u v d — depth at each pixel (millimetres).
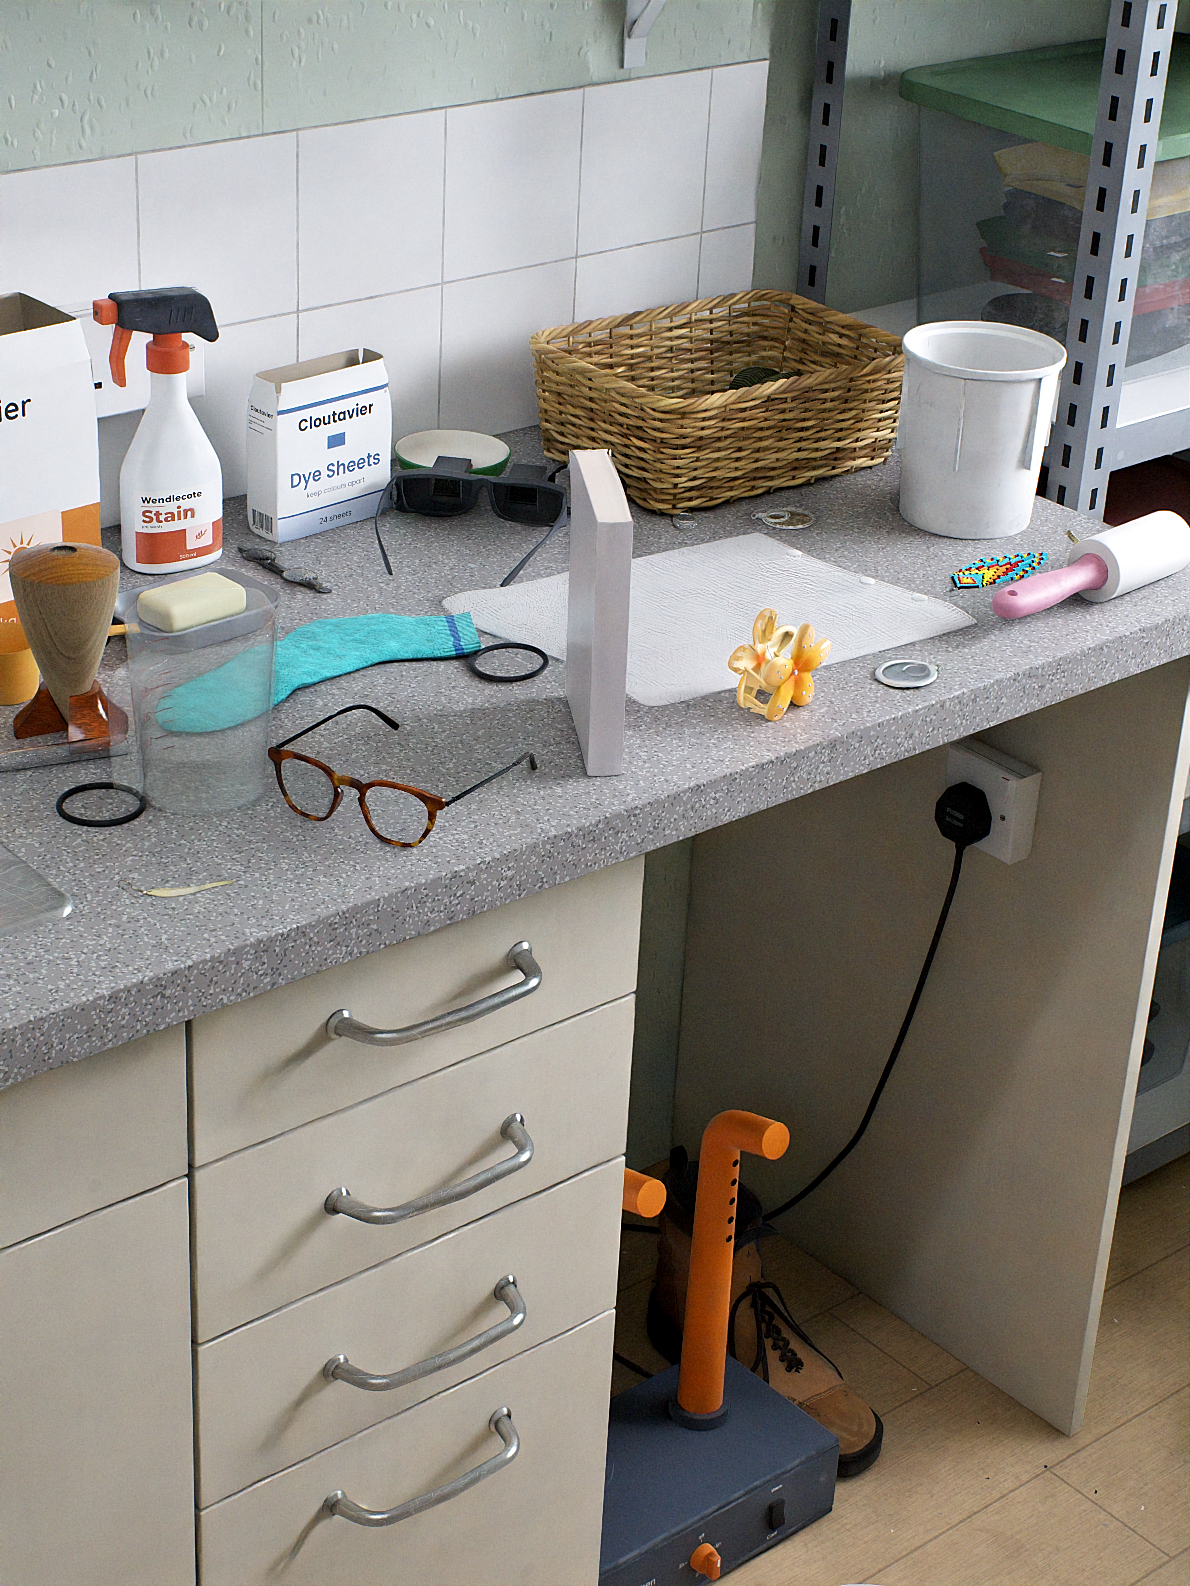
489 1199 2019
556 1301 2116
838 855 2756
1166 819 2415
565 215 2478
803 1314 2874
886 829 2692
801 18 2581
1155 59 2317
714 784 1943
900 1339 2846
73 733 1924
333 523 2307
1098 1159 2590
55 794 1872
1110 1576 2558
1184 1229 3038
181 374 2154
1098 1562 2573
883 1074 2732
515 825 1865
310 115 2270
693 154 2550
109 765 1914
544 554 2283
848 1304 2892
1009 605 2159
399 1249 1976
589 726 1917
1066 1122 2610
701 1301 2506
